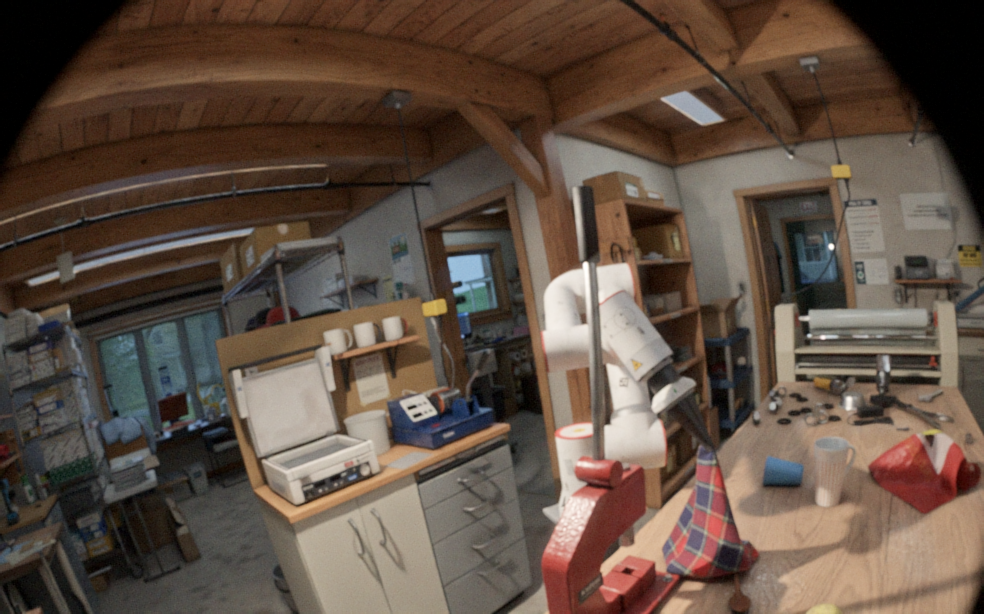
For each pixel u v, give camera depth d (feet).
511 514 6.805
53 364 7.930
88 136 4.763
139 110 4.919
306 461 5.348
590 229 2.009
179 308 16.794
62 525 5.672
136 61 3.244
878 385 4.209
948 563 1.528
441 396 6.672
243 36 4.091
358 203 12.796
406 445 6.538
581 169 9.332
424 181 10.759
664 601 2.297
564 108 7.818
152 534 11.039
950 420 2.991
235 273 7.972
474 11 5.157
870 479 2.733
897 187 7.568
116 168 5.533
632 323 2.437
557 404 9.686
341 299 15.328
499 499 6.632
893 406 3.793
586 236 2.015
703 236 12.629
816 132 8.629
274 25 4.331
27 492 6.347
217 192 10.063
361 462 5.283
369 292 13.495
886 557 1.878
